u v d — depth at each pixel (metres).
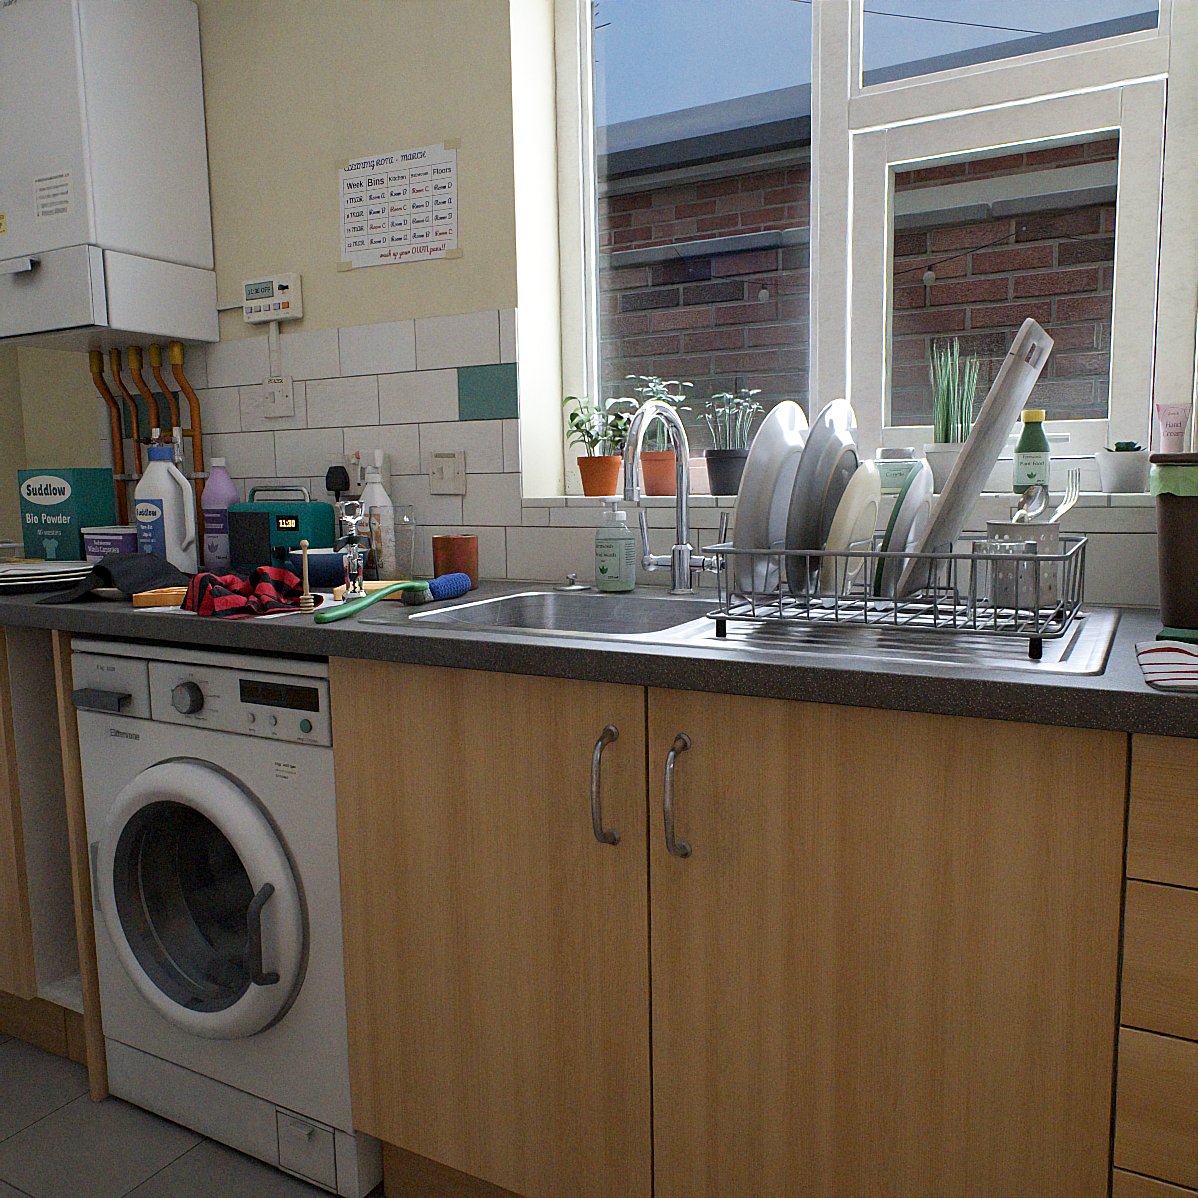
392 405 2.029
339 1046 1.505
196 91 2.169
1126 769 0.941
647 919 1.202
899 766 1.033
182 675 1.574
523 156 1.863
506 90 1.830
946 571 1.398
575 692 1.214
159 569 1.747
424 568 2.039
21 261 2.027
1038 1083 1.001
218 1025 1.562
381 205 1.993
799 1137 1.135
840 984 1.091
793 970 1.116
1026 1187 1.018
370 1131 1.471
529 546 1.907
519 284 1.869
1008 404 1.186
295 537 2.014
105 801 1.717
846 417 1.303
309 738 1.454
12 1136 1.723
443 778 1.329
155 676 1.606
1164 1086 0.945
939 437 1.589
